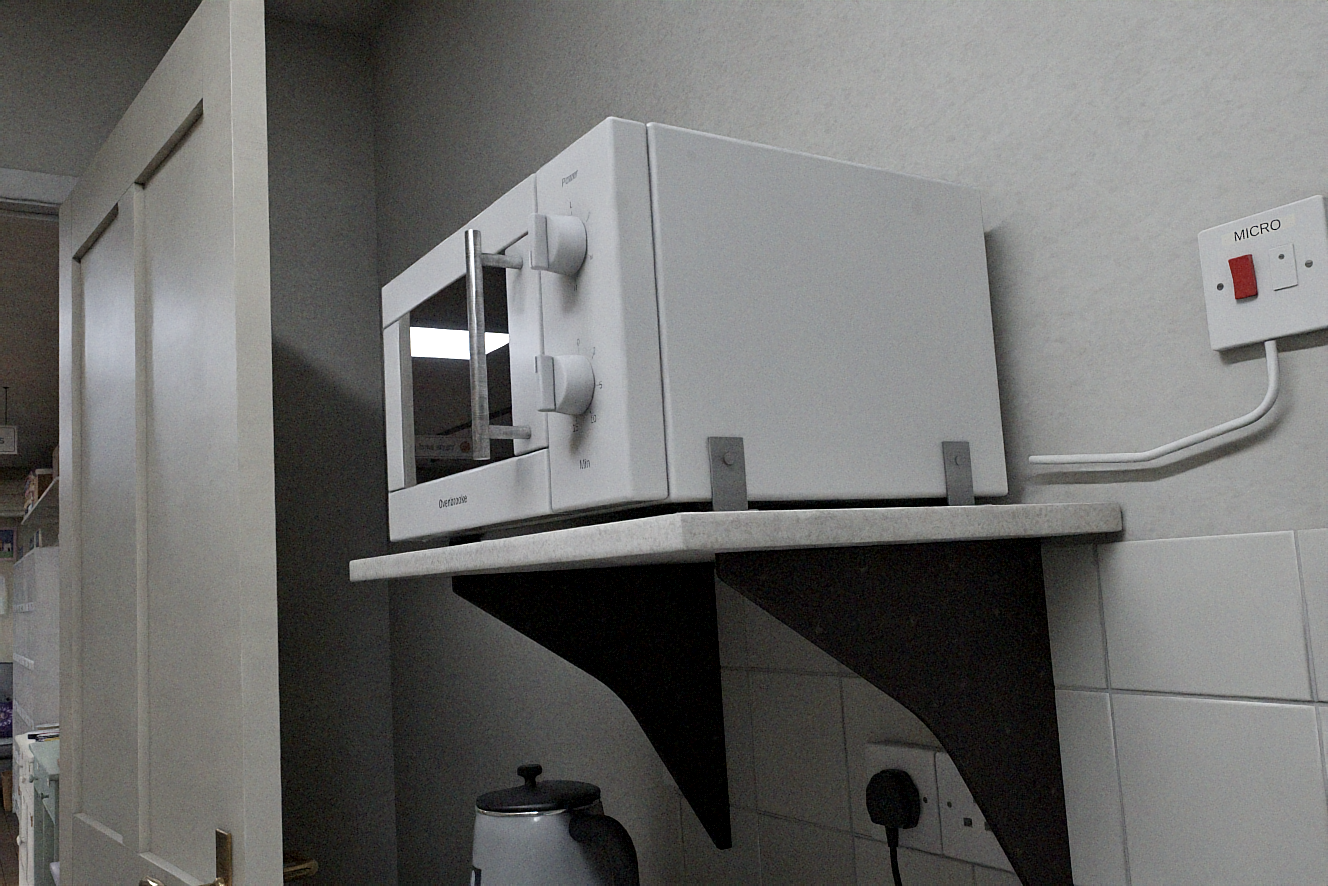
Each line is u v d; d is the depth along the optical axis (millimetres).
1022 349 924
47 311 4372
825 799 1117
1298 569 730
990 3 956
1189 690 791
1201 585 784
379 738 2202
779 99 1198
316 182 2273
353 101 2338
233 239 1232
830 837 1111
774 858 1185
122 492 1598
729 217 774
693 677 1250
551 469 795
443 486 968
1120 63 849
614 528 687
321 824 2122
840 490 798
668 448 725
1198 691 785
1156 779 812
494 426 809
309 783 2120
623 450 710
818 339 804
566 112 1614
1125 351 843
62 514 1921
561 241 743
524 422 833
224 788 1215
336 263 2275
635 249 729
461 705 1923
